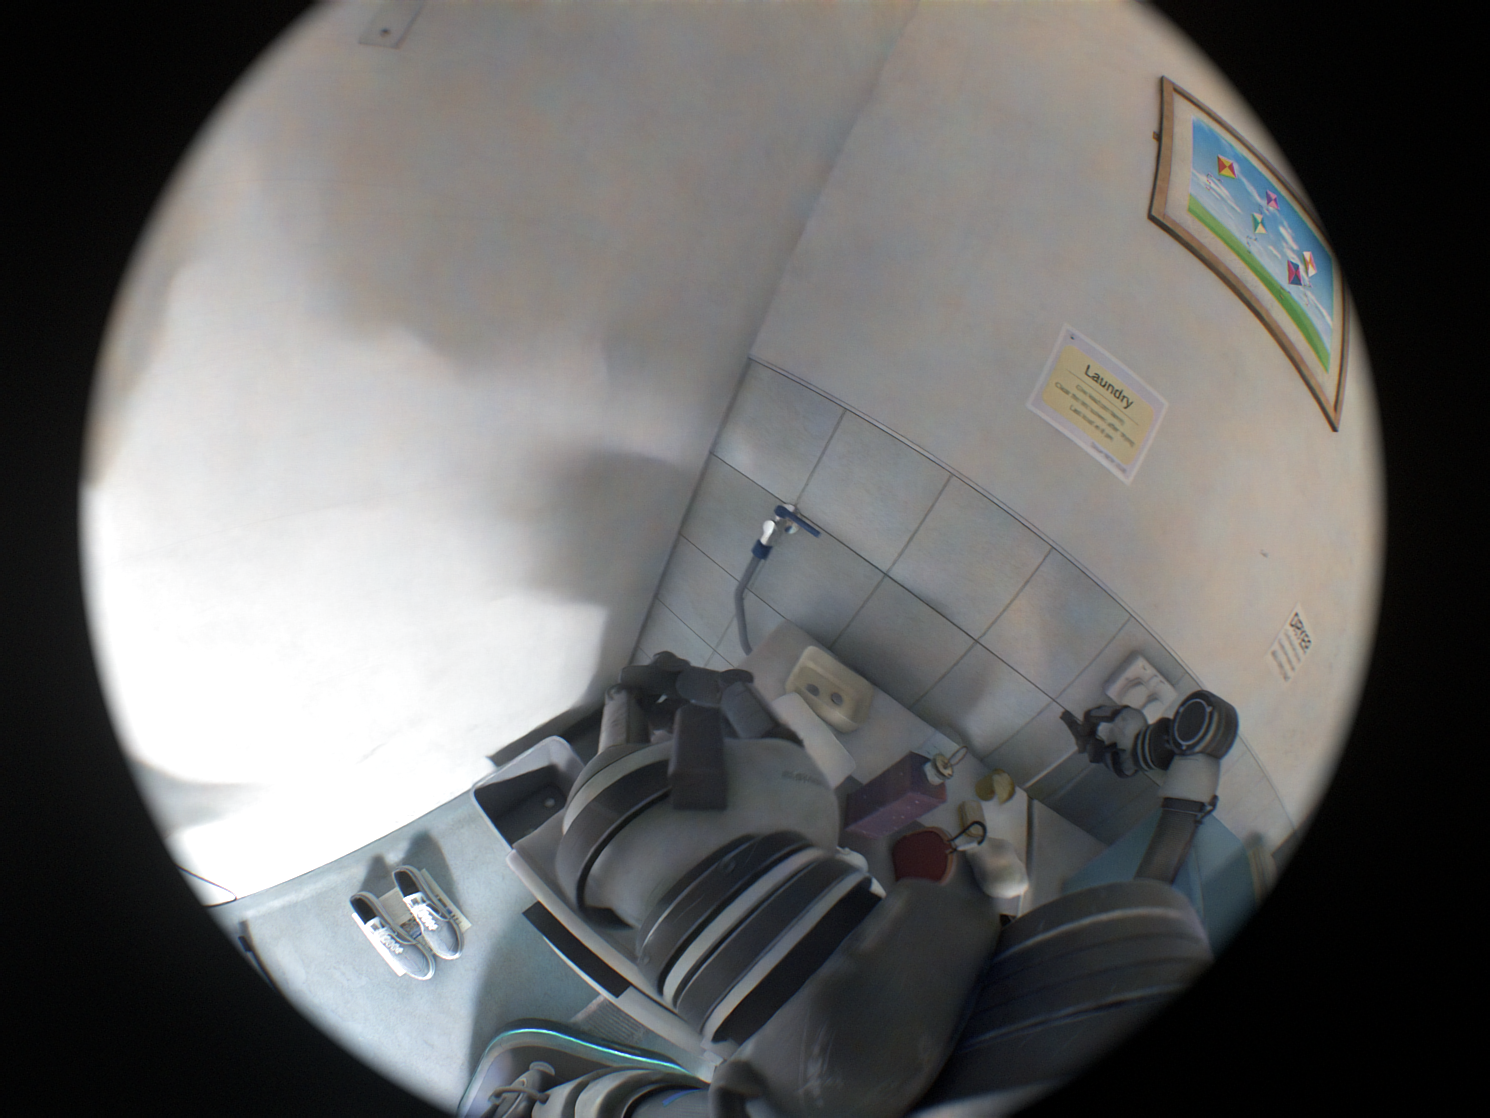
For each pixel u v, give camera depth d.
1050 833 0.368
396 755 0.425
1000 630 0.512
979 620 0.530
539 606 0.588
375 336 0.203
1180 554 0.318
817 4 0.209
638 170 0.293
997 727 0.528
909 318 0.506
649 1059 0.222
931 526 0.553
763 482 0.703
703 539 0.807
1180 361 0.272
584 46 0.152
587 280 0.342
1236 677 0.226
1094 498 0.402
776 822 0.081
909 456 0.552
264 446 0.150
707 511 0.787
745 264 0.510
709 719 0.102
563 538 0.552
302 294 0.129
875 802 0.328
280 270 0.102
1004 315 0.426
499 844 0.662
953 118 0.352
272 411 0.147
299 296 0.128
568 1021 0.302
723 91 0.274
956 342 0.477
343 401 0.205
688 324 0.503
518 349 0.330
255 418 0.134
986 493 0.495
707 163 0.341
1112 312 0.326
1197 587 0.298
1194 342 0.246
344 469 0.231
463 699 0.528
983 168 0.365
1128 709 0.270
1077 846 0.338
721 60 0.237
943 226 0.435
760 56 0.255
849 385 0.583
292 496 0.190
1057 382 0.404
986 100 0.304
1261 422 0.180
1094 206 0.283
